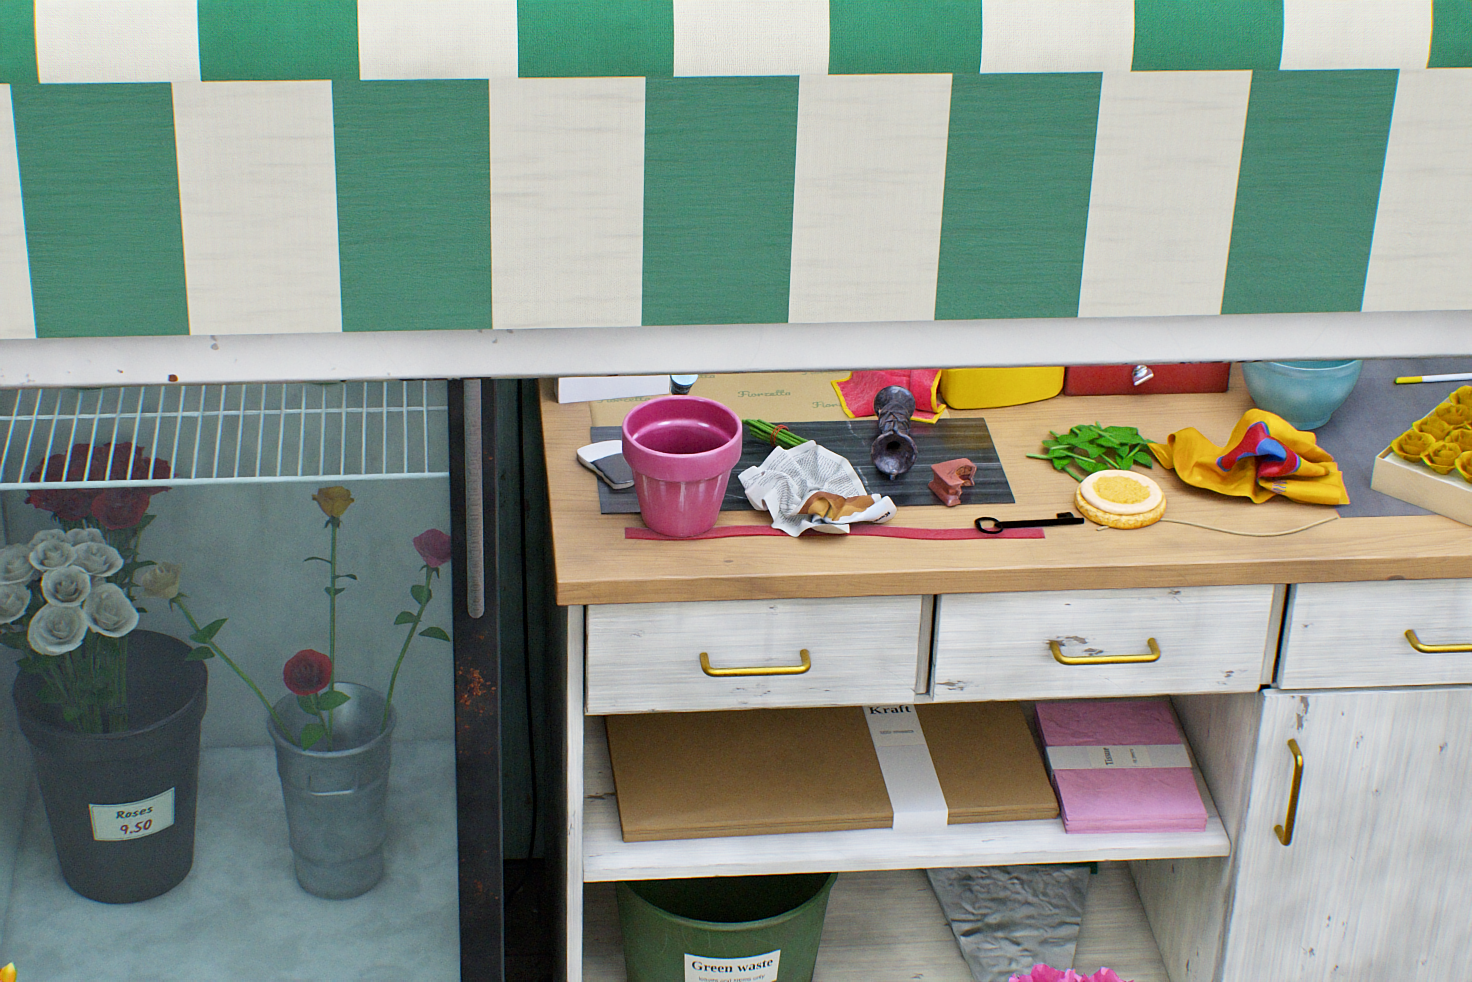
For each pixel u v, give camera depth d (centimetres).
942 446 350.5
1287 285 105.1
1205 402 363.3
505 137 98.9
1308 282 105.1
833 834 354.3
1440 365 374.1
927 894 402.3
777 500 332.3
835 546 329.6
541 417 355.0
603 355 104.6
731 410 330.4
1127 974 388.3
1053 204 102.4
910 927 395.7
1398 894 359.0
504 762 410.2
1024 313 104.5
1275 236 104.0
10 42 95.4
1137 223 103.1
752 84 98.8
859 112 99.8
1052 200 102.3
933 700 336.4
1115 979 220.3
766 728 369.2
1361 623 337.1
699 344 104.8
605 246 101.4
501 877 335.2
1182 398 364.1
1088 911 400.0
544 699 404.2
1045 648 334.2
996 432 354.7
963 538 331.9
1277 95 101.1
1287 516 338.8
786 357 105.5
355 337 103.2
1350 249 104.6
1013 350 106.3
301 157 98.5
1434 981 367.1
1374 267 105.1
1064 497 341.1
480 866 333.6
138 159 97.9
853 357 105.8
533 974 400.0
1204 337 106.9
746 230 101.6
